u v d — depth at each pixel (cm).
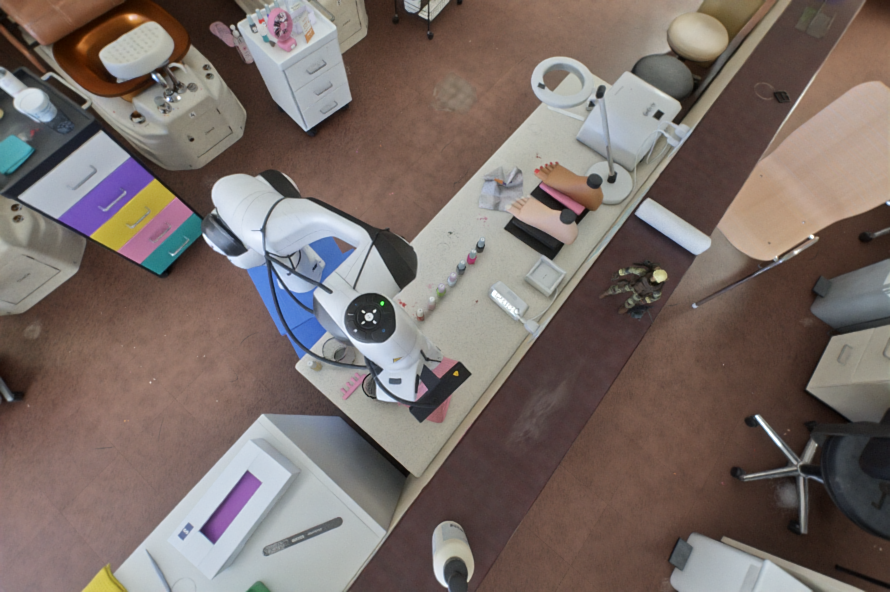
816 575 128.1
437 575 50.6
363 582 60.3
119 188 147.4
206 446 173.6
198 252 201.9
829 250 214.1
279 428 91.8
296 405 180.2
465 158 225.0
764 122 90.5
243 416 178.0
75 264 195.6
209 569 76.0
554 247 124.6
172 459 171.6
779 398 188.3
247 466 81.8
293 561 82.8
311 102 204.4
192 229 188.3
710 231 81.2
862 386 161.8
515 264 129.5
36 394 178.1
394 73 242.7
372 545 84.2
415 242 130.8
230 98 213.0
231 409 178.8
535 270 127.5
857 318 187.2
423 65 245.4
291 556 83.1
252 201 65.5
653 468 176.8
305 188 215.5
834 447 140.4
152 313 191.3
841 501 135.5
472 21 258.4
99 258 199.2
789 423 184.8
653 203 77.9
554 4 265.7
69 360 183.2
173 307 192.6
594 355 72.4
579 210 129.0
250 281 198.0
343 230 63.1
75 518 163.5
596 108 134.8
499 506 64.1
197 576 81.5
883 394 157.9
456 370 67.4
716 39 211.2
